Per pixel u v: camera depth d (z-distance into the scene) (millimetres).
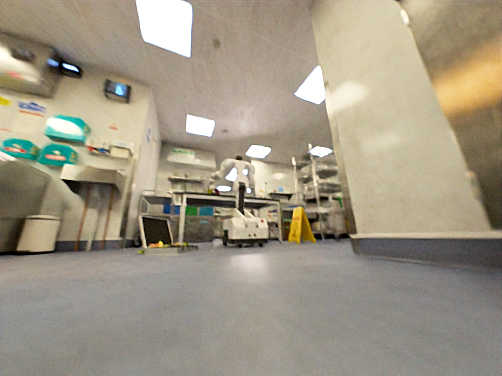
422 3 446
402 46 946
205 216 3936
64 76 2269
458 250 694
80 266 868
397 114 943
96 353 213
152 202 3196
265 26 1957
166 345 228
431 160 796
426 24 435
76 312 332
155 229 1609
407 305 341
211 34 2026
